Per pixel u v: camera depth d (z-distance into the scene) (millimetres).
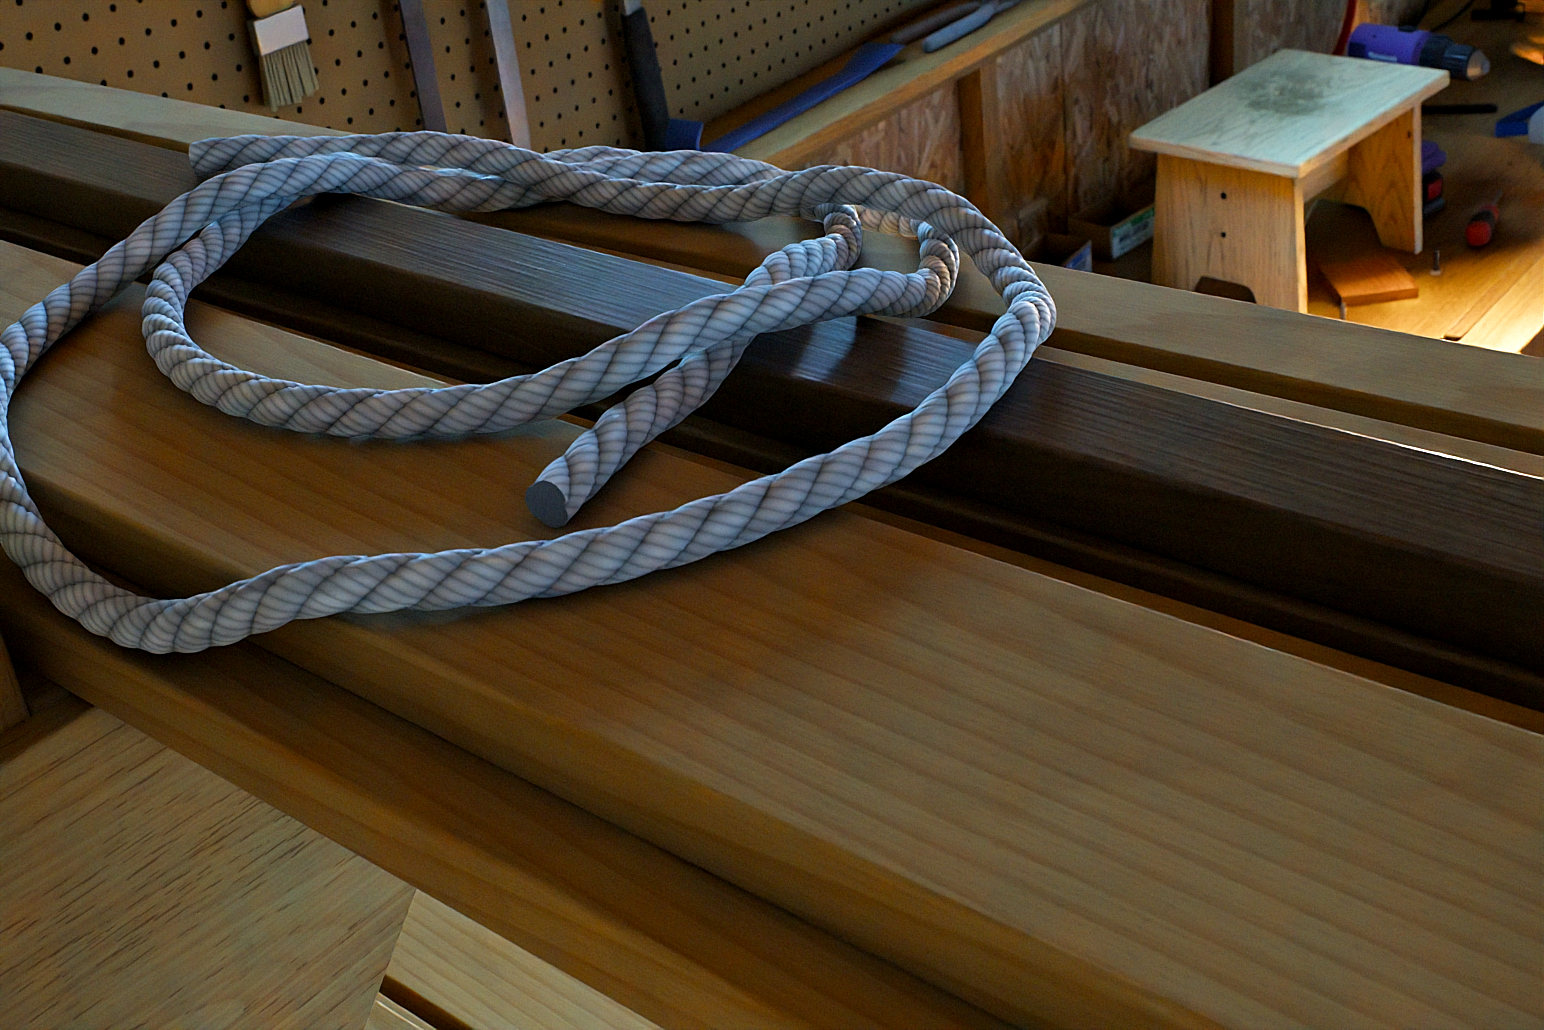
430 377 545
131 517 449
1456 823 301
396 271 569
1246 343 500
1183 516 405
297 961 525
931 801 321
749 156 1958
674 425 456
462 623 389
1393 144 2525
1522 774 309
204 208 589
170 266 560
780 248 597
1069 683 346
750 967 320
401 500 439
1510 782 307
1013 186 2667
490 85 1821
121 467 473
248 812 500
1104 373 495
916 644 362
